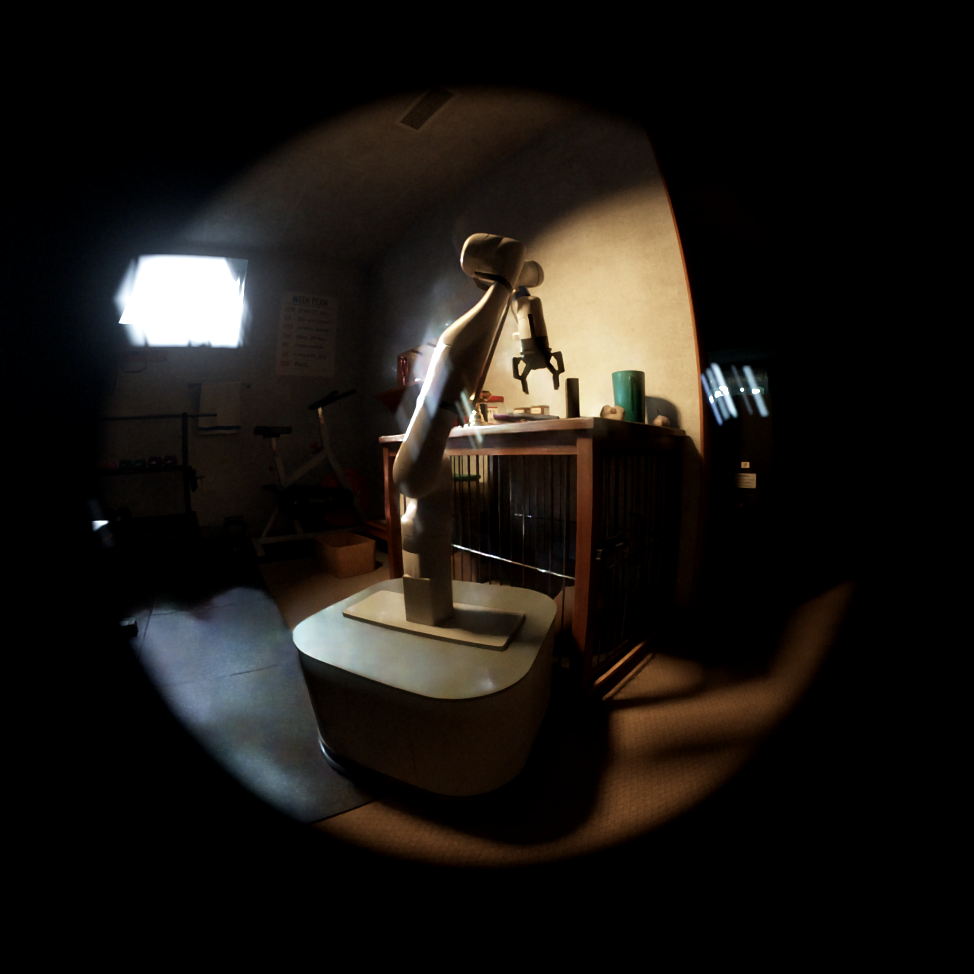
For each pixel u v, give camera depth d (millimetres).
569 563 1269
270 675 862
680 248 1010
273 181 1493
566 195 1336
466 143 1449
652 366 1173
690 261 1057
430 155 1534
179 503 2020
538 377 1569
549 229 1435
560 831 420
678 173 1500
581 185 1269
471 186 1807
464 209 1868
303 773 522
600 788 513
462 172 1710
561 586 1237
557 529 1542
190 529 1867
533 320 898
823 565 1442
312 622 656
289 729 652
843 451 3524
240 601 1360
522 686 504
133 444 1760
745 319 3646
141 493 1815
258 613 1269
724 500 1149
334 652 550
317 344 2675
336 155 1413
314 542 1949
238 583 1573
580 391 1413
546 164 1386
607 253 1241
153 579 1425
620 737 656
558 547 1542
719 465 1159
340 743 536
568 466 1483
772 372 5291
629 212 1134
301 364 2601
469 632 629
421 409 624
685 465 1112
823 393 3988
